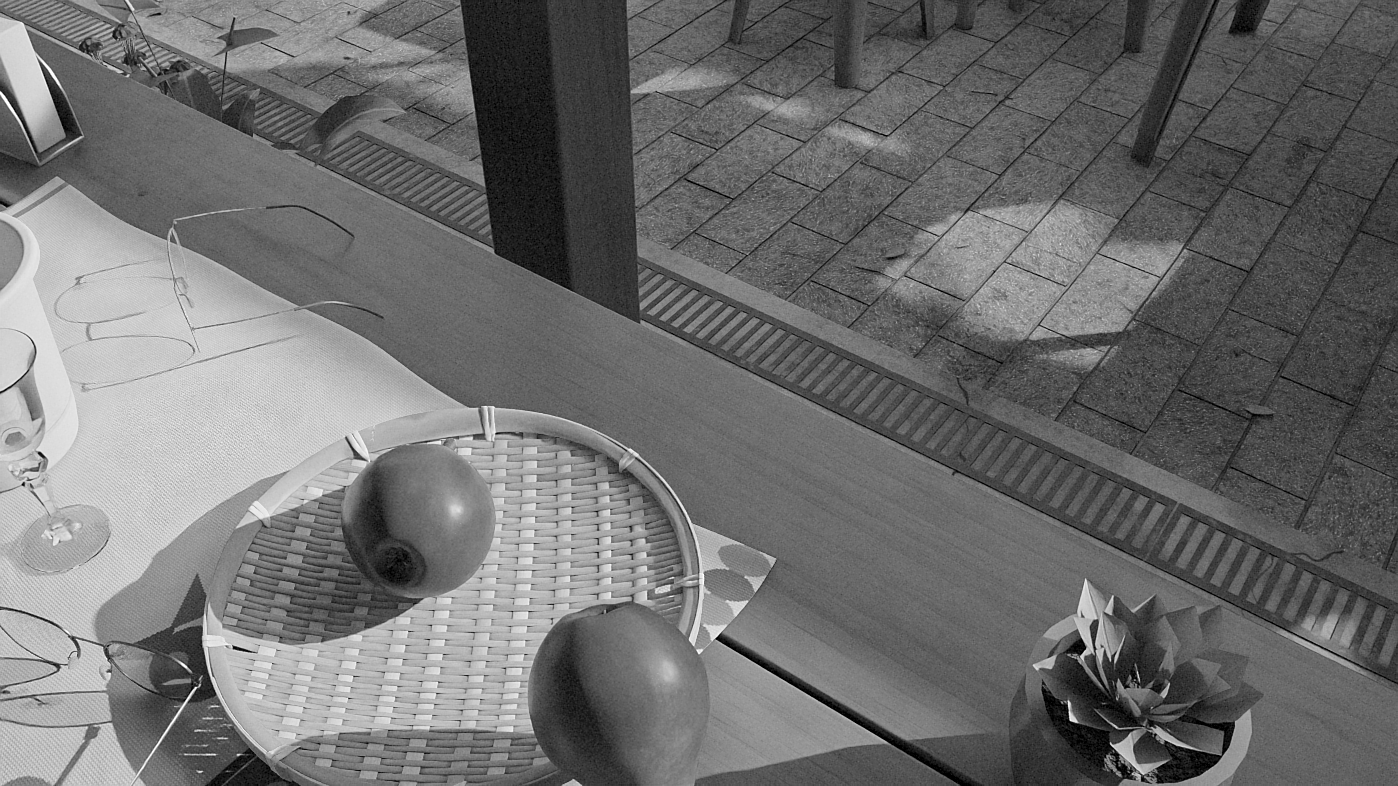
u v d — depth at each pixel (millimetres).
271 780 594
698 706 534
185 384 800
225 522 714
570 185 1497
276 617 649
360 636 651
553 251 1568
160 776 595
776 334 2006
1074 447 1820
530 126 1457
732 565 691
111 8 1711
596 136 1499
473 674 635
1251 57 2701
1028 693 534
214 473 743
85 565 691
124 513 719
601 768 519
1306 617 1594
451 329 842
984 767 601
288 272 888
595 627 530
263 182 973
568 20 1366
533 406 787
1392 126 2493
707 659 648
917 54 2704
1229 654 520
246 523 678
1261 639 655
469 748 595
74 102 1067
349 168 2364
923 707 626
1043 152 2412
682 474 744
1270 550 1675
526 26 1363
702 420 777
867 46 2724
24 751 604
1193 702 508
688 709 528
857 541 706
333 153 2403
